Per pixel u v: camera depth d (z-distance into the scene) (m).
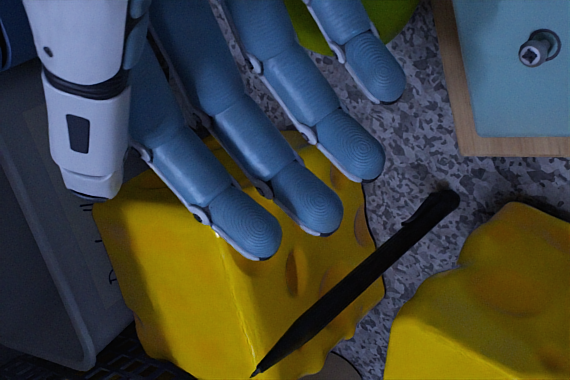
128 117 0.181
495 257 0.290
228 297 0.327
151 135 0.203
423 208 0.334
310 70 0.218
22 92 0.418
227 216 0.207
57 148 0.181
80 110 0.164
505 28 0.262
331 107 0.217
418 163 0.356
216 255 0.319
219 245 0.316
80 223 0.446
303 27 0.279
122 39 0.147
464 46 0.275
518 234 0.301
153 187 0.370
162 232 0.338
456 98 0.306
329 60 0.362
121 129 0.176
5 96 0.410
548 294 0.274
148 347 0.399
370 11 0.273
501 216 0.312
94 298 0.454
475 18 0.268
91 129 0.170
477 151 0.311
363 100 0.360
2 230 0.539
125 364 0.491
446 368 0.259
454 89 0.305
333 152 0.215
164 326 0.375
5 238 0.541
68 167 0.186
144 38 0.154
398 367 0.275
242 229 0.205
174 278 0.348
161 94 0.198
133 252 0.363
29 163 0.420
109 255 0.380
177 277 0.346
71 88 0.157
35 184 0.423
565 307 0.268
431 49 0.324
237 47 0.398
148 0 0.146
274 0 0.207
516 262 0.288
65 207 0.438
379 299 0.404
